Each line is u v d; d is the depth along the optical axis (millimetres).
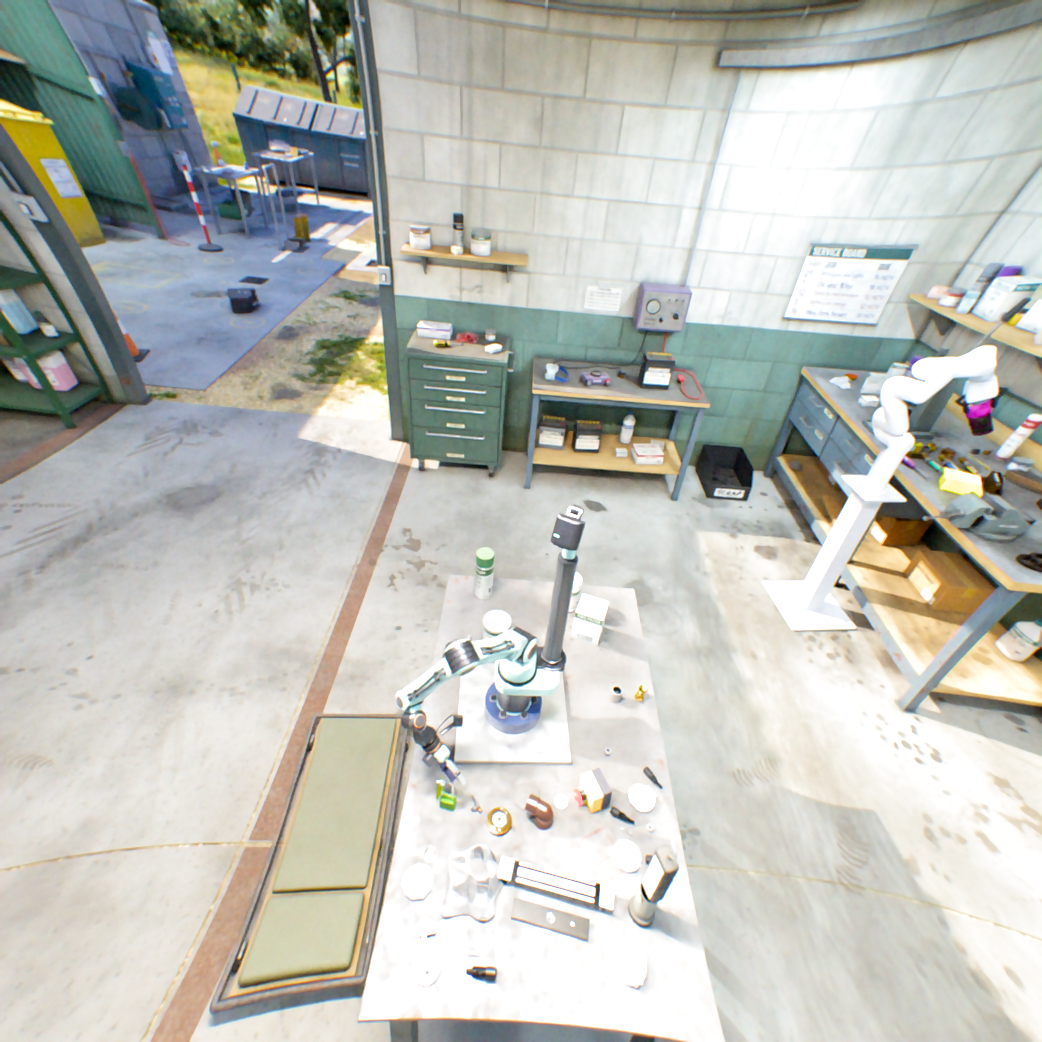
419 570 3355
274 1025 1816
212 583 3142
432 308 3877
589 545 3676
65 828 2189
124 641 2803
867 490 2848
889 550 3591
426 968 1207
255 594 3103
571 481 4263
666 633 3130
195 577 3167
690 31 3043
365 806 2176
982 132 3340
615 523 3890
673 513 4044
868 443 3237
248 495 3788
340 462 4194
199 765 2355
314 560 3350
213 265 7604
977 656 2951
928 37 3086
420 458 4075
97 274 6765
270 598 3089
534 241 3611
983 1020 2055
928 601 3221
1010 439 3077
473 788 1514
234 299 6266
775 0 3011
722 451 4444
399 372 4167
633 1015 1201
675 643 3079
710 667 2971
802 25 3058
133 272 6999
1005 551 2471
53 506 3545
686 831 2305
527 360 4085
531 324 3928
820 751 2646
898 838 2388
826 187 3423
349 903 1919
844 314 3842
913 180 3424
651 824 1482
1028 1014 2099
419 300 3847
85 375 4465
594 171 3378
